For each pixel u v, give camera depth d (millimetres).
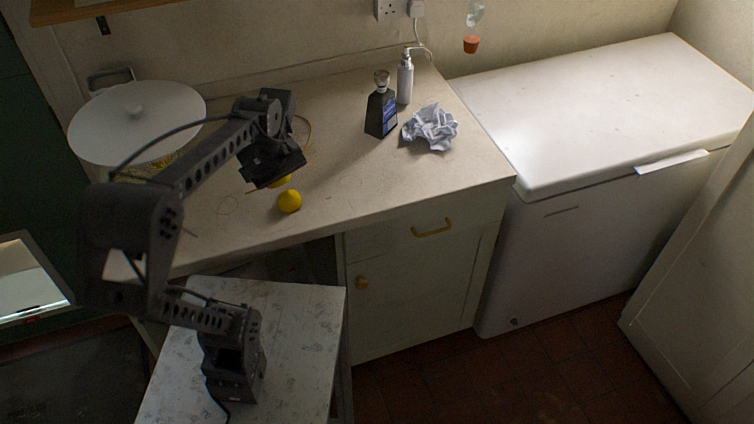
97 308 557
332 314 1102
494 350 2015
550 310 2008
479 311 1926
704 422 1731
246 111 882
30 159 1533
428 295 1685
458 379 1941
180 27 1410
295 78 1623
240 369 914
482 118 1585
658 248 1942
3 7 1231
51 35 1295
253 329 917
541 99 1644
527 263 1678
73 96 1423
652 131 1541
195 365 1030
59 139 1519
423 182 1342
